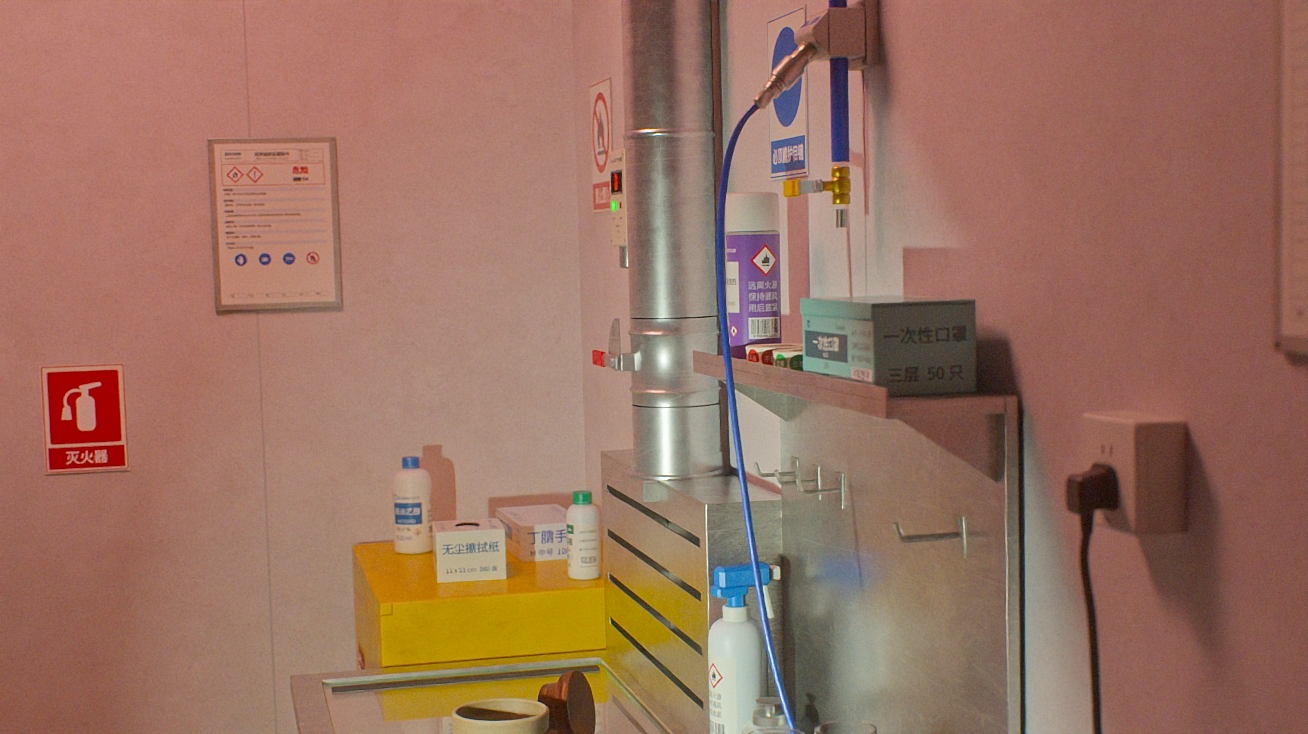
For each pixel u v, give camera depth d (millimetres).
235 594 3368
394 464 3420
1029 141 1544
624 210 2886
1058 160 1493
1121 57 1383
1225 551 1270
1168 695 1357
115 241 3267
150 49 3256
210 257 3309
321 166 3336
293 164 3324
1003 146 1595
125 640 3326
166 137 3274
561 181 3455
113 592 3314
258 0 3294
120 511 3306
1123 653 1423
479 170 3416
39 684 3295
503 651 2850
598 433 3373
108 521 3302
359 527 3414
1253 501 1233
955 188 1703
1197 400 1298
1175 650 1344
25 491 3263
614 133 3123
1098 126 1423
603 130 3198
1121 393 1407
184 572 3342
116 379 3284
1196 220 1288
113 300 3274
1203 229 1279
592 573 2945
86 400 3274
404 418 3418
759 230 2070
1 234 3219
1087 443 1377
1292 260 1161
